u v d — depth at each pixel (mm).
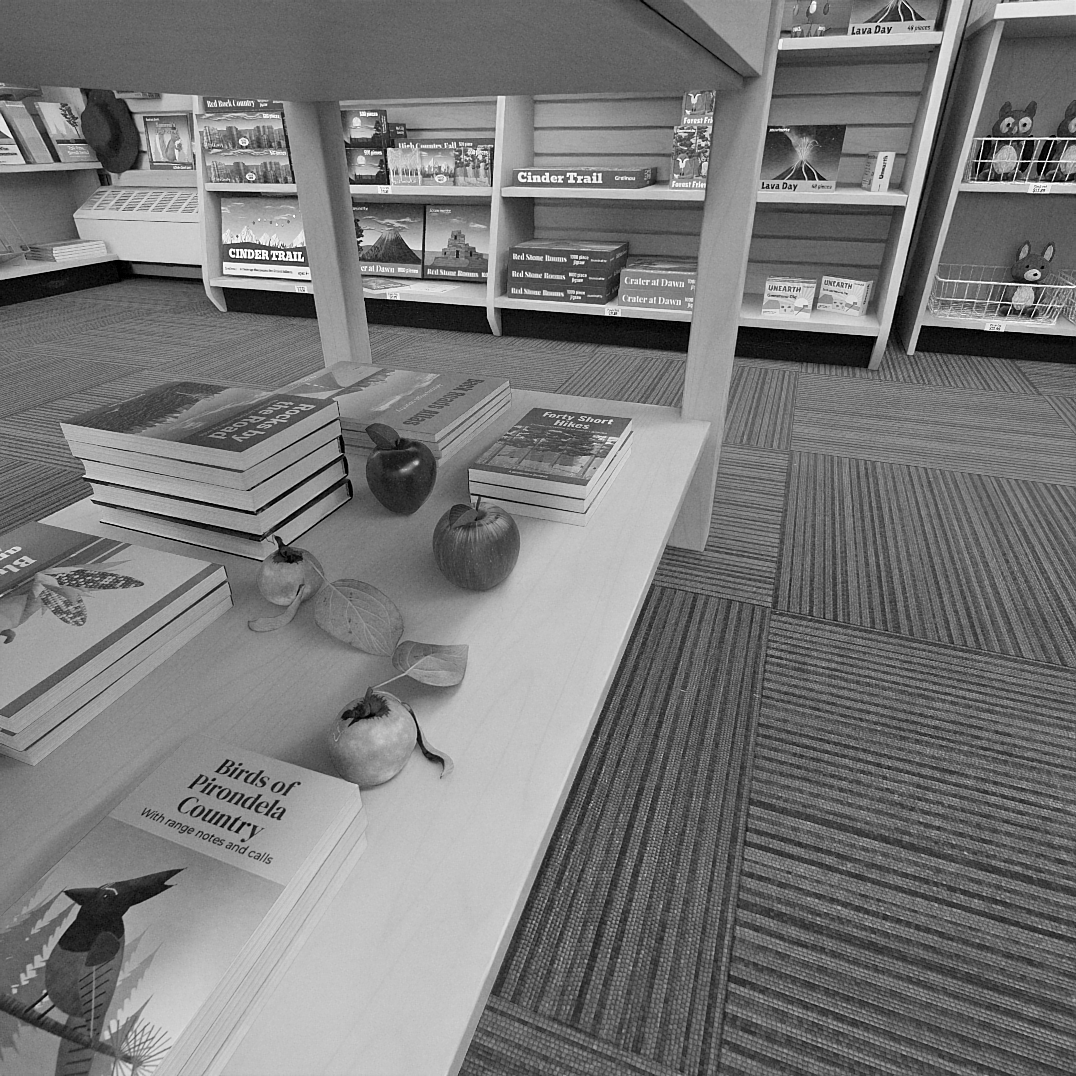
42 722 447
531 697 499
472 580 592
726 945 559
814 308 2057
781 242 2164
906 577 1026
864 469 1361
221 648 549
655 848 637
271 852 333
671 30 416
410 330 2375
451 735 468
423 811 415
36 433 1556
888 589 999
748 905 588
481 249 2375
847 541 1118
